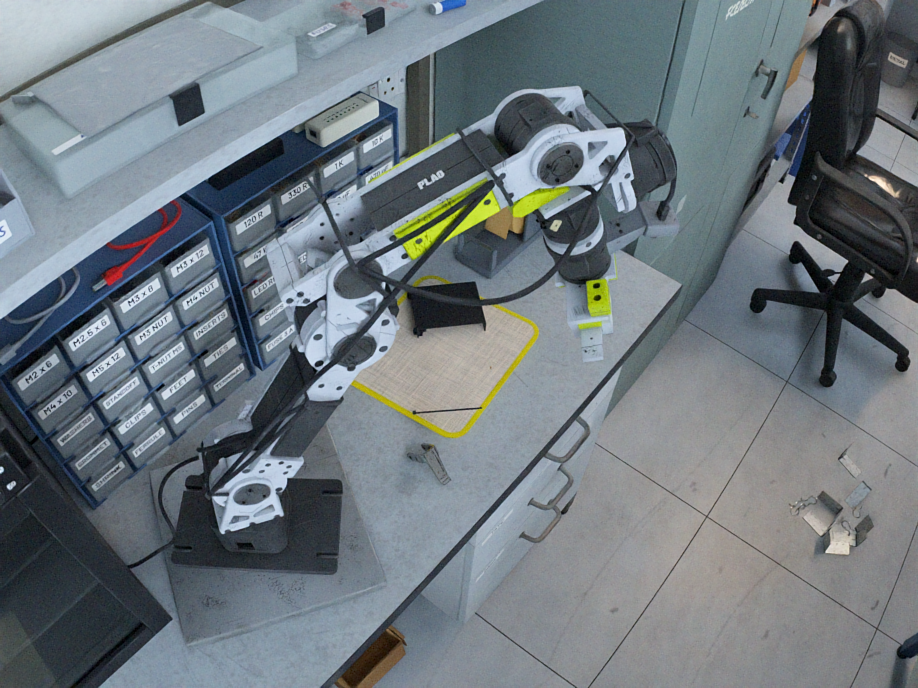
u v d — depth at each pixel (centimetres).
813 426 202.2
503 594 168.4
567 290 70.7
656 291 116.9
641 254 131.3
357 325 60.2
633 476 190.6
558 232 63.7
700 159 131.8
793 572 171.6
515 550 144.2
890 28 367.8
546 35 109.4
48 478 54.0
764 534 179.1
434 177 56.0
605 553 175.9
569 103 59.7
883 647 156.0
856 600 165.4
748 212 248.0
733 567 173.1
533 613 165.4
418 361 105.5
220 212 81.0
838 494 186.8
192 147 61.1
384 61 71.9
